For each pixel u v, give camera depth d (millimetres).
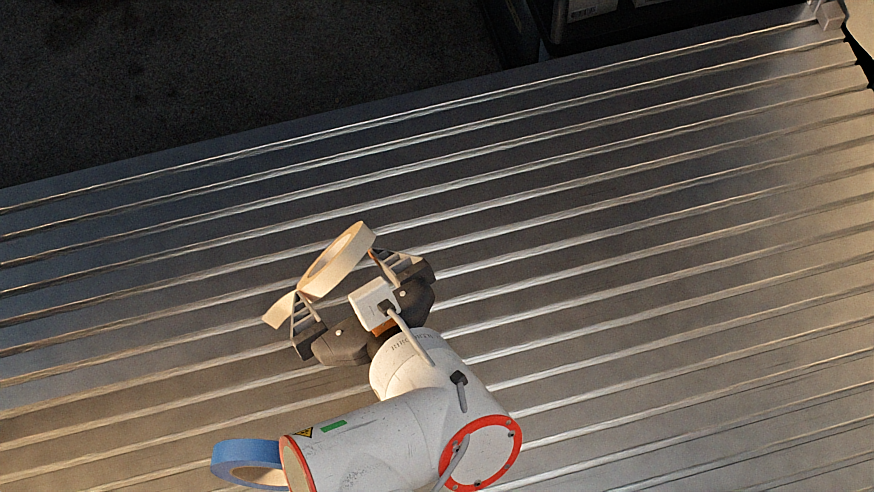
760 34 1629
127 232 1492
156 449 1363
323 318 1435
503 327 1428
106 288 1457
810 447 1355
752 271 1457
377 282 1049
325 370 1405
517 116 1573
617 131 1551
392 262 1177
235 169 1531
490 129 1554
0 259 1476
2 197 1516
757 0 2027
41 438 1383
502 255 1471
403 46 2608
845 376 1394
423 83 2563
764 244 1474
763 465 1347
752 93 1576
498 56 2425
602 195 1508
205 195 1514
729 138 1544
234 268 1480
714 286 1449
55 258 1476
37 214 1505
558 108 1582
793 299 1440
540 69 1596
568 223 1490
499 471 995
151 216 1501
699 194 1507
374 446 936
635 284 1455
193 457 1359
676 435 1365
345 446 931
